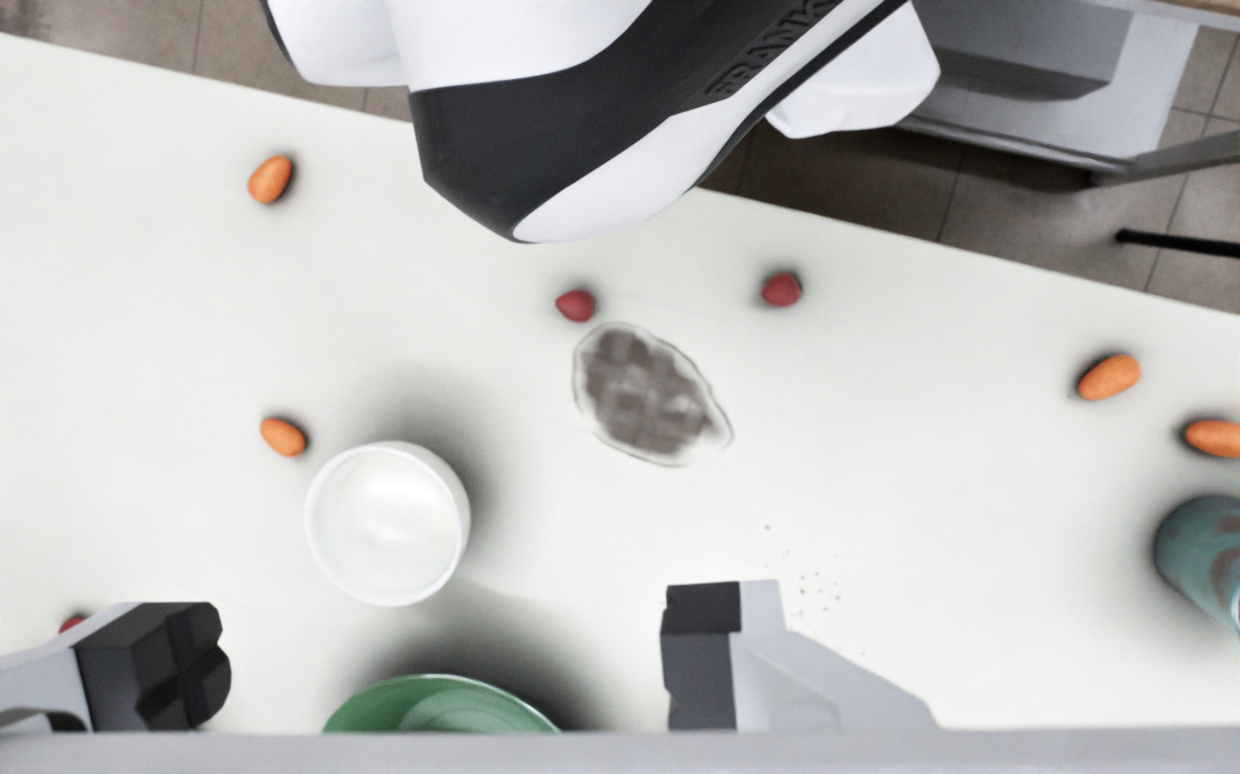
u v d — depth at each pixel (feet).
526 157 0.655
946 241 4.034
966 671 1.903
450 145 0.686
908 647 1.913
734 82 0.575
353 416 2.020
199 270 2.012
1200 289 3.896
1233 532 1.574
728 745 0.172
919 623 1.899
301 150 1.916
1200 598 1.610
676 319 1.855
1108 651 1.844
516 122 0.640
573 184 0.686
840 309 1.797
